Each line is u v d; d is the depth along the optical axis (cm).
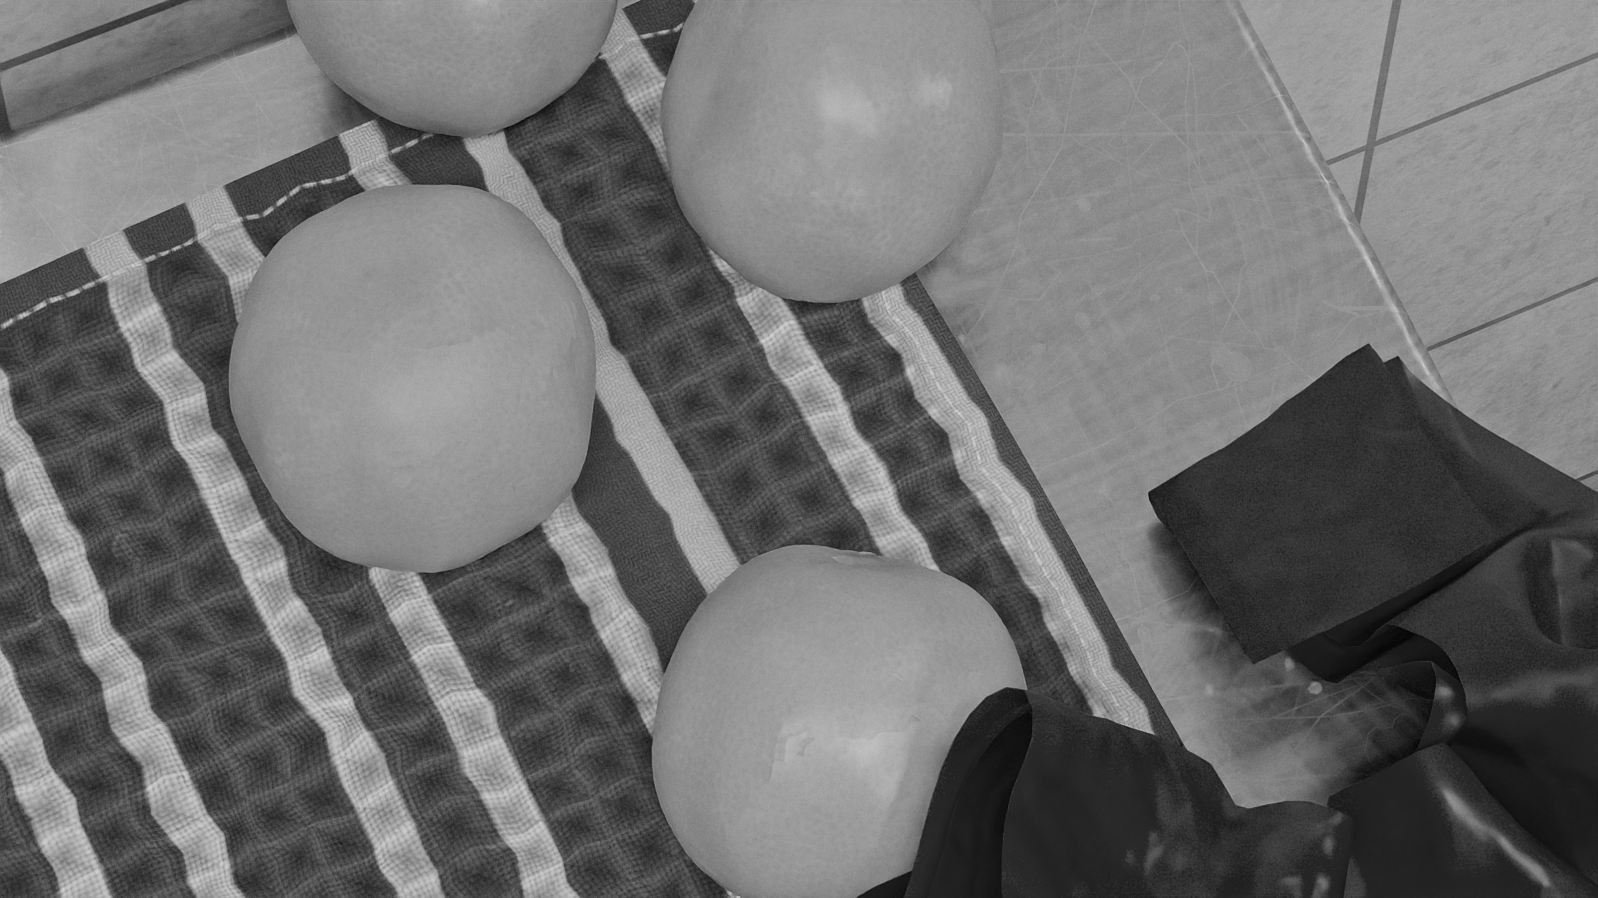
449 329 75.3
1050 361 81.8
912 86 77.4
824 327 81.7
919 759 71.9
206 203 82.8
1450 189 111.2
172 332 81.6
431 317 75.4
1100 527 80.3
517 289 76.1
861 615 72.5
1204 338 82.1
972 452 80.6
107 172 83.5
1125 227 83.1
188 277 82.1
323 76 84.4
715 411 80.9
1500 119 109.6
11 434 80.6
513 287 76.1
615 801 77.5
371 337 75.3
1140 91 84.5
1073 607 79.3
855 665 72.1
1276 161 83.8
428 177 83.1
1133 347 82.0
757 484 80.3
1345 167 108.3
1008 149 83.9
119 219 83.0
